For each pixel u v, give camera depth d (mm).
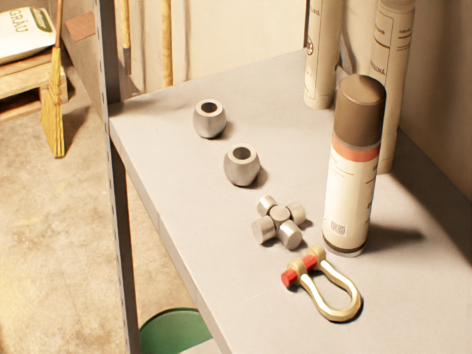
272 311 845
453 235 948
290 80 1223
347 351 803
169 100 1167
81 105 3558
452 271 898
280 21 1512
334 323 833
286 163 1054
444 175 1044
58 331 2502
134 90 2448
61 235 2867
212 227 949
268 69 1247
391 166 1050
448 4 1006
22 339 2465
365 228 901
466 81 1008
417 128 1148
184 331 2118
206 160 1054
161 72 2374
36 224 2909
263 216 948
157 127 1111
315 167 1049
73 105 3557
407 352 802
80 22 2801
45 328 2509
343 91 812
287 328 826
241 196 997
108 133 1146
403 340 815
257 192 1004
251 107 1159
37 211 2968
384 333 822
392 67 945
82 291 2649
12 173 3149
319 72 1123
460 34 997
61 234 2871
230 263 902
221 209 976
